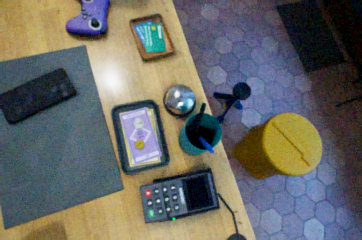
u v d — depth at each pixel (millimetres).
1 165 473
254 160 1334
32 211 461
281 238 1457
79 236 464
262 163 1269
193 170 530
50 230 460
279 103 1697
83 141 508
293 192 1543
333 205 1562
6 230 449
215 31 1772
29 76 526
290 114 1234
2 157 477
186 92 524
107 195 491
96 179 493
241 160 1494
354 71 1871
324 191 1577
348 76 1849
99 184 491
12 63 528
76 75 543
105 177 496
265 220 1471
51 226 462
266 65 1762
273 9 1912
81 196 480
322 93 1773
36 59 539
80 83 540
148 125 534
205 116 480
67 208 474
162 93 566
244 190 1499
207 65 1688
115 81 556
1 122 494
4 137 487
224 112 1531
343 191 1598
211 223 507
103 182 493
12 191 464
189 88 538
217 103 1624
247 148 1383
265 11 1895
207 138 551
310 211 1528
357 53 1834
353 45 1847
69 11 585
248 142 1384
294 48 1841
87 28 548
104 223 477
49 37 560
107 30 587
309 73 1802
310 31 1902
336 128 1714
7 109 494
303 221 1507
